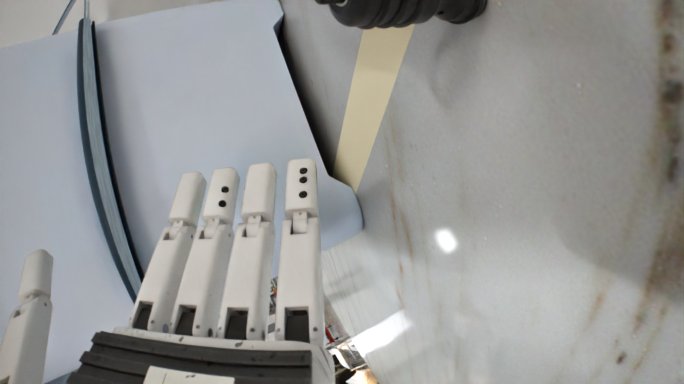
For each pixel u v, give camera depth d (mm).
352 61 157
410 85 122
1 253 92
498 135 89
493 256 110
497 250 107
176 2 323
